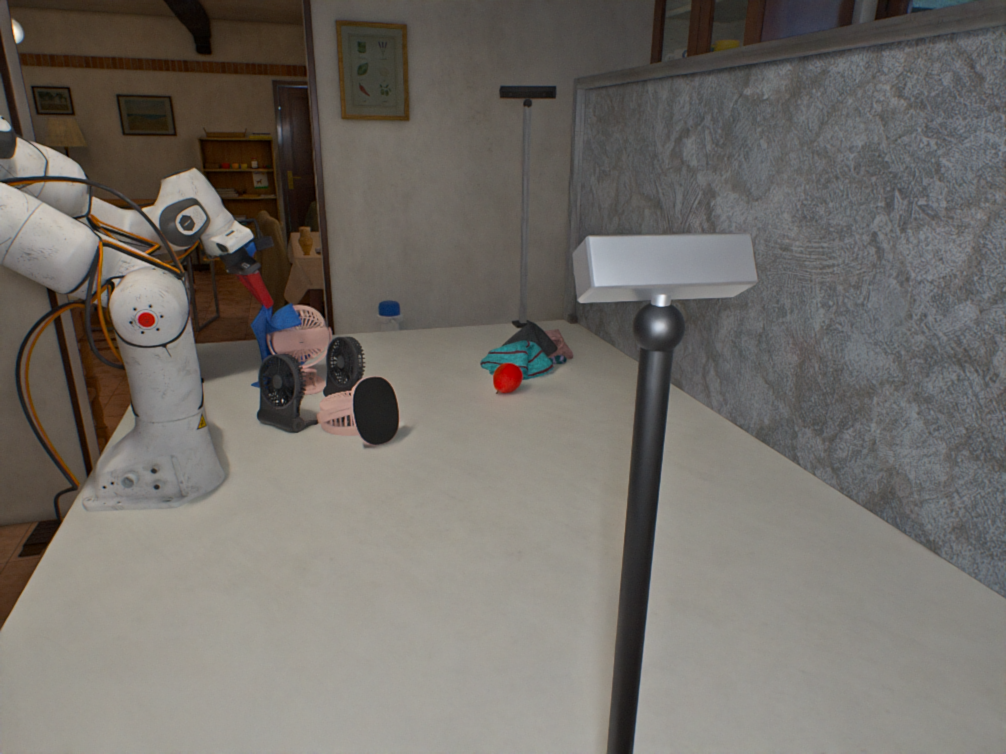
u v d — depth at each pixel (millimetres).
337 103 2595
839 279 1186
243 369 1820
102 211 1341
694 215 1596
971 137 937
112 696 759
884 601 936
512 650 836
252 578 964
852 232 1150
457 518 1124
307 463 1304
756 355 1422
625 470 1296
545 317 3153
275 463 1302
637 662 428
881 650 845
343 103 2582
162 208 1345
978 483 971
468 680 789
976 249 943
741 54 1350
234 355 1934
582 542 1062
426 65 2649
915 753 703
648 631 872
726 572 994
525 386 1727
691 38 2231
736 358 1489
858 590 958
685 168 1615
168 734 712
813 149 1219
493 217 2925
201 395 1178
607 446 1396
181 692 766
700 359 1624
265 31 7270
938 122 982
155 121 7217
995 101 901
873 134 1092
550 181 2951
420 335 2157
